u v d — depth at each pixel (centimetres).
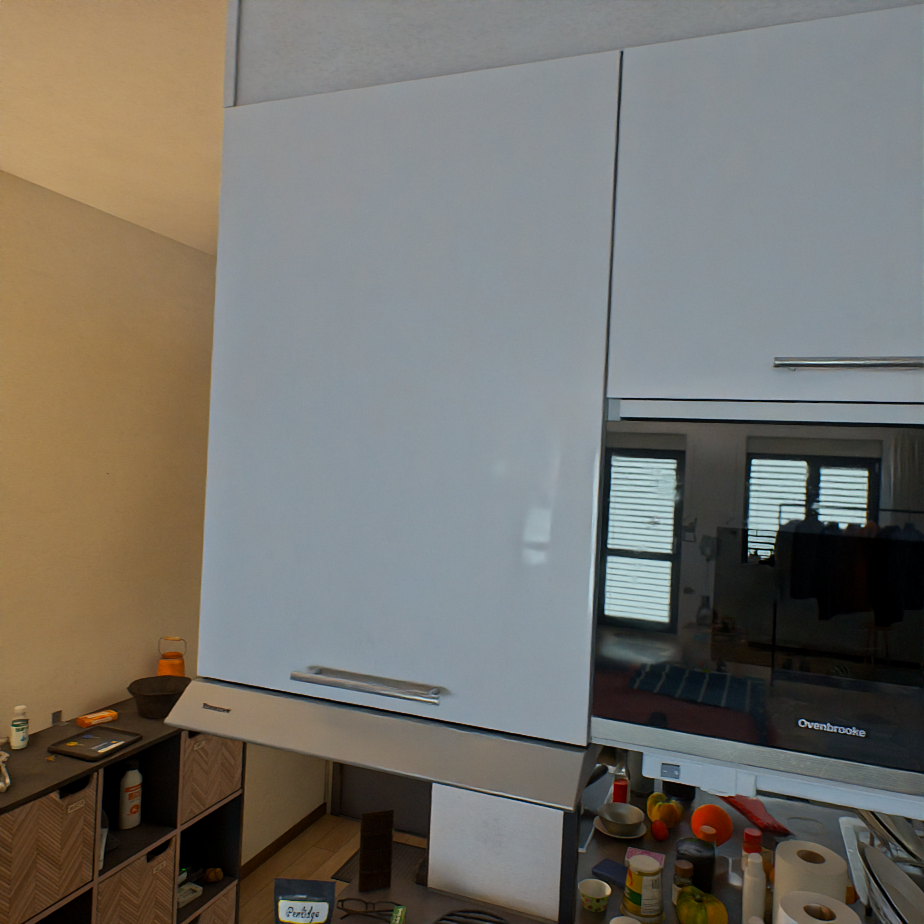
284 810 352.1
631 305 91.4
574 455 93.7
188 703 109.5
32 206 216.6
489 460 97.7
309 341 107.7
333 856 345.0
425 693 100.4
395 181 103.1
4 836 178.3
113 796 242.8
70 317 230.3
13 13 130.4
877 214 82.1
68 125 175.8
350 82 107.3
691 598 88.3
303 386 107.9
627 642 90.9
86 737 219.7
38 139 184.9
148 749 238.0
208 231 257.0
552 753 92.3
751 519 86.0
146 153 190.5
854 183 82.9
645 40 92.5
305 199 108.3
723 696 86.8
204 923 247.8
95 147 188.2
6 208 209.2
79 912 205.4
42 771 197.5
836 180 83.6
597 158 93.2
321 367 106.9
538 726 94.8
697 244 88.8
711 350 88.0
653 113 90.8
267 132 110.8
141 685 249.2
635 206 91.4
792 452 84.5
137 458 258.0
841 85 83.6
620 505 91.5
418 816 367.5
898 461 80.7
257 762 330.5
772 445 85.3
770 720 84.9
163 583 272.2
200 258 282.5
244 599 111.0
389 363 103.0
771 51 86.2
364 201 104.8
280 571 108.8
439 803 166.1
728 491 87.0
